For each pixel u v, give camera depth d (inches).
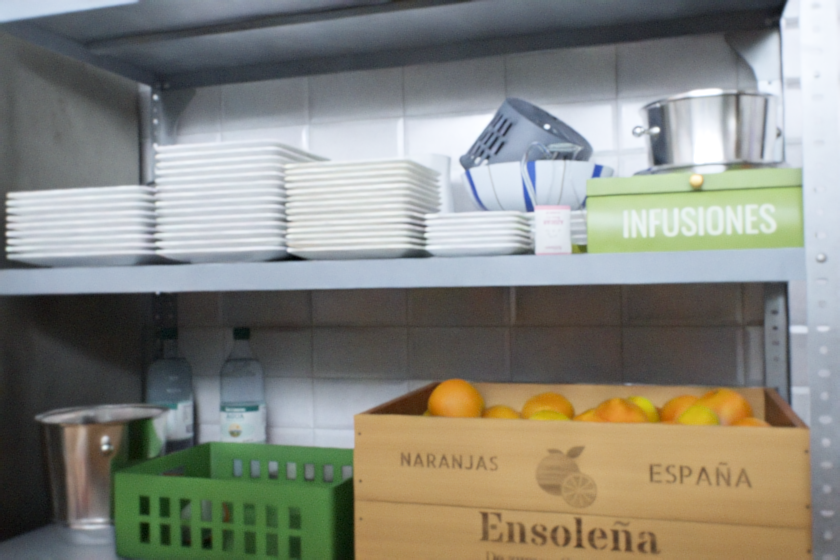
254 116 66.02
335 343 63.66
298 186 43.55
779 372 53.97
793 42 53.93
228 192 44.73
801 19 35.75
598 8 52.88
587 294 57.82
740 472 37.08
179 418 63.34
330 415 63.73
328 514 43.30
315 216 43.18
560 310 58.39
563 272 38.88
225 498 45.27
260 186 44.53
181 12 52.30
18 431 54.05
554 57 58.71
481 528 40.61
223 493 45.32
